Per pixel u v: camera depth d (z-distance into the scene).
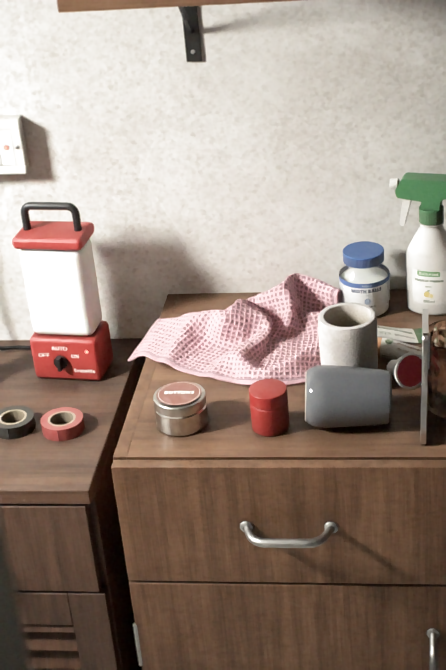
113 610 1.929
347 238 2.025
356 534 1.711
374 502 1.682
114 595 1.936
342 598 1.767
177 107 1.953
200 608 1.806
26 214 1.958
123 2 1.433
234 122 1.954
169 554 1.765
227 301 2.072
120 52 1.921
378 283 1.956
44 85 1.961
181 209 2.035
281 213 2.018
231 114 1.948
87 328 2.006
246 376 1.847
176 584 1.790
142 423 1.784
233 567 1.763
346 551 1.727
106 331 2.054
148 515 1.737
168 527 1.743
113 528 1.936
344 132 1.941
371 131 1.935
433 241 1.919
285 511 1.706
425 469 1.648
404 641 1.792
